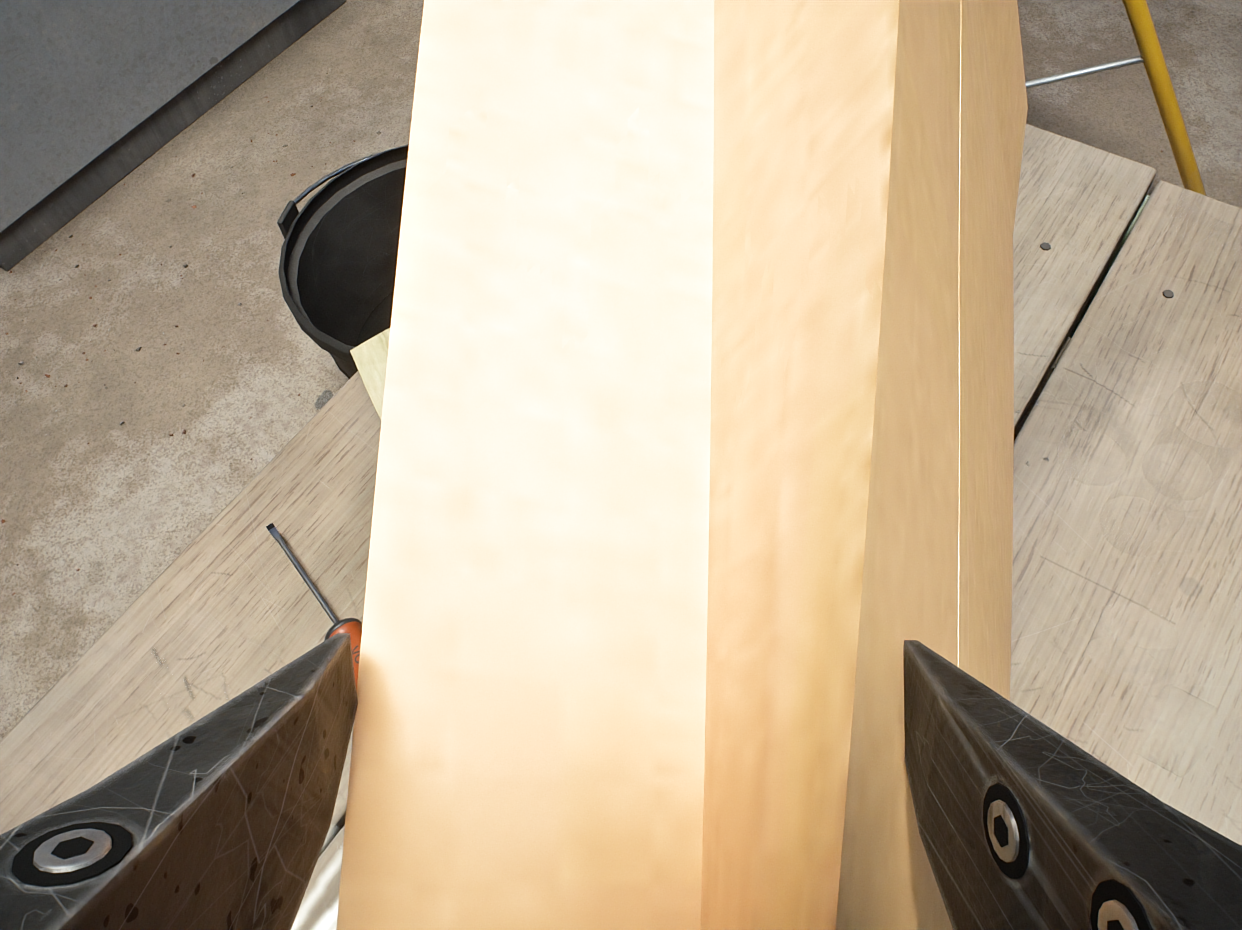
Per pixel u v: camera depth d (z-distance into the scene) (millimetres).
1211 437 517
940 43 172
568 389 158
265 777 99
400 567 136
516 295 160
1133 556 485
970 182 208
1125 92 1434
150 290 1347
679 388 167
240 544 520
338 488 535
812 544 124
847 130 140
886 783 114
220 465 1187
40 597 1108
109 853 79
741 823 131
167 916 83
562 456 153
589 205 170
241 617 498
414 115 165
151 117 1465
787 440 138
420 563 138
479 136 168
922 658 117
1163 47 1482
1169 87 1106
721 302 170
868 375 118
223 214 1416
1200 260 581
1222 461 509
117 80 1384
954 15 194
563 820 136
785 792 118
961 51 201
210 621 498
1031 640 466
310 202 1057
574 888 134
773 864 117
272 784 101
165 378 1264
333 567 510
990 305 240
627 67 182
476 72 173
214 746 96
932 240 153
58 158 1363
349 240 1111
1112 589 477
